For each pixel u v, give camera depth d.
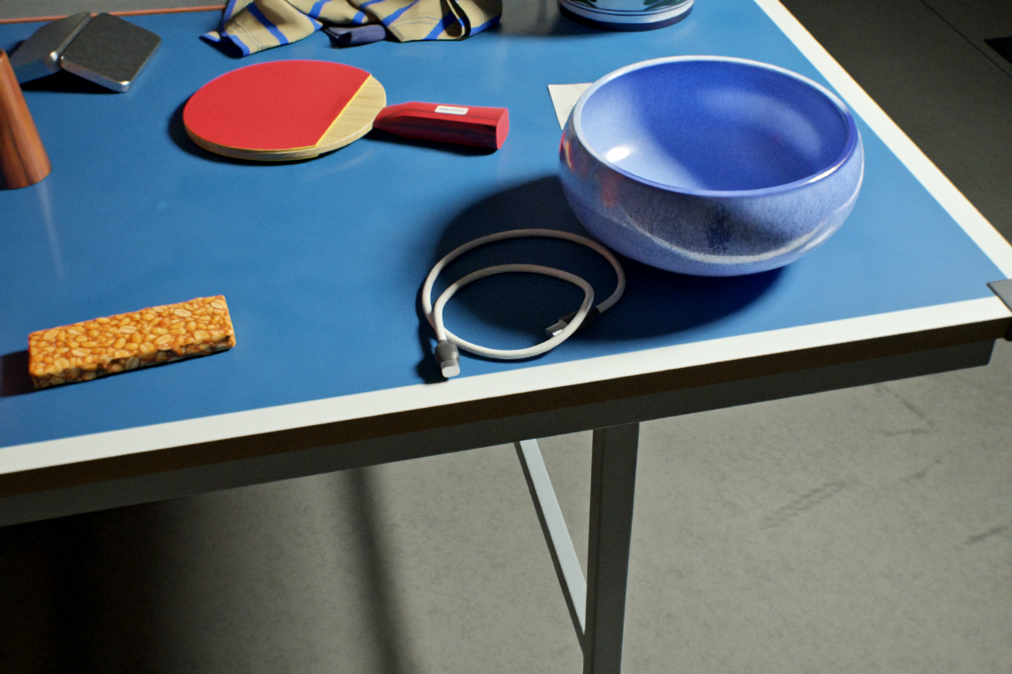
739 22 1.130
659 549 1.635
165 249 0.851
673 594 1.576
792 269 0.830
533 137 0.968
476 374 0.747
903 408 1.847
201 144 0.952
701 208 0.740
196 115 0.976
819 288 0.813
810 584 1.588
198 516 1.685
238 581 1.596
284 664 1.496
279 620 1.547
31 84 1.041
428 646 1.515
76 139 0.969
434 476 1.742
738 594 1.576
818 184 0.752
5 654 1.509
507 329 0.781
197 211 0.888
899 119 2.529
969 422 1.823
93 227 0.872
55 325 0.786
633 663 1.494
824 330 0.779
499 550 1.635
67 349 0.744
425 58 1.075
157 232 0.867
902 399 1.863
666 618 1.547
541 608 1.560
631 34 1.111
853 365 0.811
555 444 1.791
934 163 2.394
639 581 1.593
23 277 0.826
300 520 1.678
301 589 1.585
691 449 1.781
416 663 1.496
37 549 1.640
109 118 0.995
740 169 0.895
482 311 0.795
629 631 1.531
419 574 1.604
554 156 0.946
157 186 0.914
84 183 0.918
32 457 0.693
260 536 1.656
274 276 0.826
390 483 1.731
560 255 0.843
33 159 0.910
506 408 0.740
